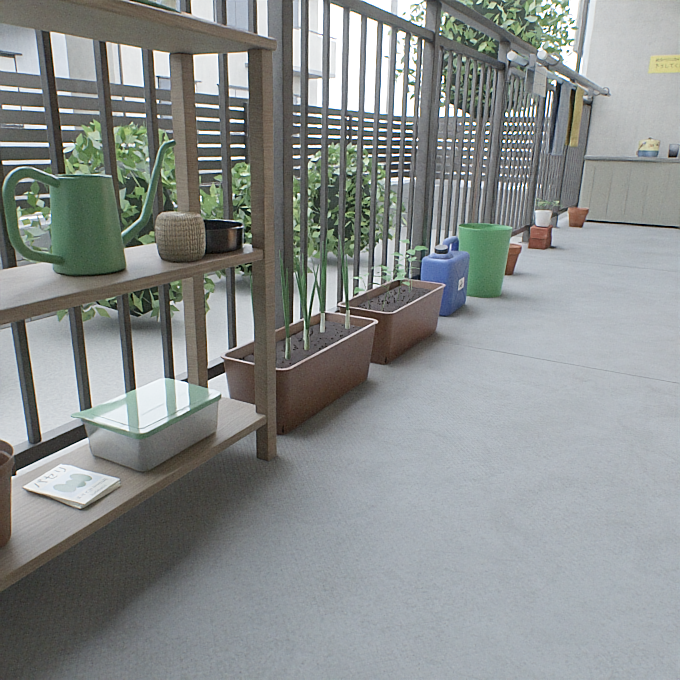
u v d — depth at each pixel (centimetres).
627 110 519.8
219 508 106.5
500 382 165.9
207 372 127.8
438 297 202.1
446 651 77.6
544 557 95.8
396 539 99.3
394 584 89.2
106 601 84.6
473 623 82.3
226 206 135.2
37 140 388.1
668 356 189.7
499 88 296.8
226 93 128.3
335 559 94.2
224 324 404.4
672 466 124.1
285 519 103.9
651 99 509.5
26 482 94.4
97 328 389.8
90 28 84.4
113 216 86.1
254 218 108.4
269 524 102.4
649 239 431.7
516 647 78.5
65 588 86.9
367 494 111.8
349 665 75.2
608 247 393.1
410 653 77.2
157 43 96.6
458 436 134.7
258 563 92.9
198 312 122.1
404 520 104.3
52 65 93.5
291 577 90.1
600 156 502.0
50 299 73.4
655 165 485.9
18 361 97.9
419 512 106.7
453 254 232.0
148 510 105.5
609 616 84.1
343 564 93.2
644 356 189.2
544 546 98.4
